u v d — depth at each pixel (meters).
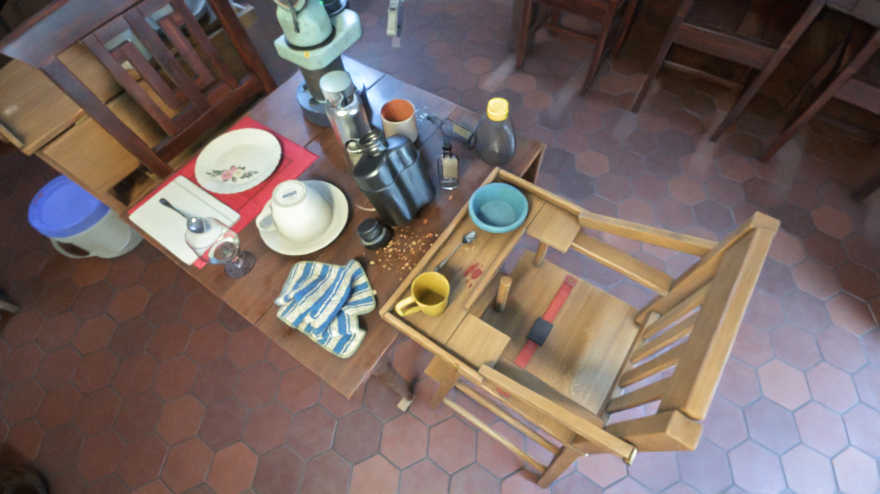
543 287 0.929
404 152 0.723
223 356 1.478
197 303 1.584
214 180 0.889
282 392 1.404
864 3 1.252
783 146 1.820
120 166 1.056
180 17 0.899
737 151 1.819
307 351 0.705
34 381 1.463
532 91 2.071
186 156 1.263
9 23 1.753
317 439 1.325
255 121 0.986
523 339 0.873
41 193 1.548
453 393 1.375
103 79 0.989
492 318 0.900
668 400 0.460
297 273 0.776
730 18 1.540
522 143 0.913
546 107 2.011
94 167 1.006
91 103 0.829
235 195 0.878
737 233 0.549
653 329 0.728
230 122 1.306
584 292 0.918
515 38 2.149
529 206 0.810
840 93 1.419
